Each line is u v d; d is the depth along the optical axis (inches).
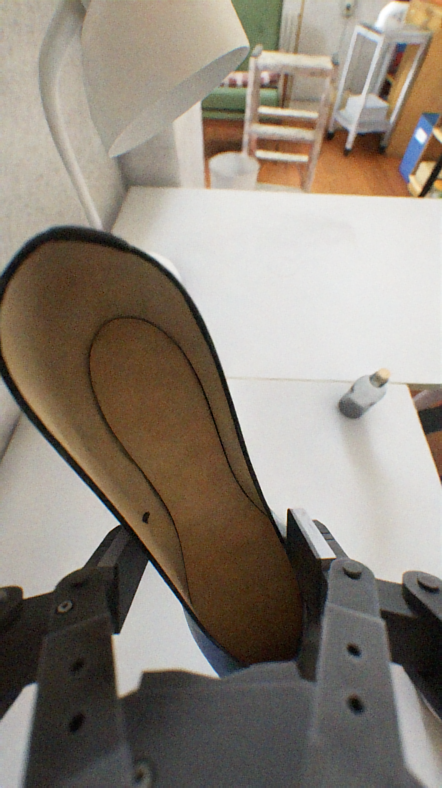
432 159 82.43
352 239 24.75
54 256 2.65
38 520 12.81
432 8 76.99
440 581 2.90
